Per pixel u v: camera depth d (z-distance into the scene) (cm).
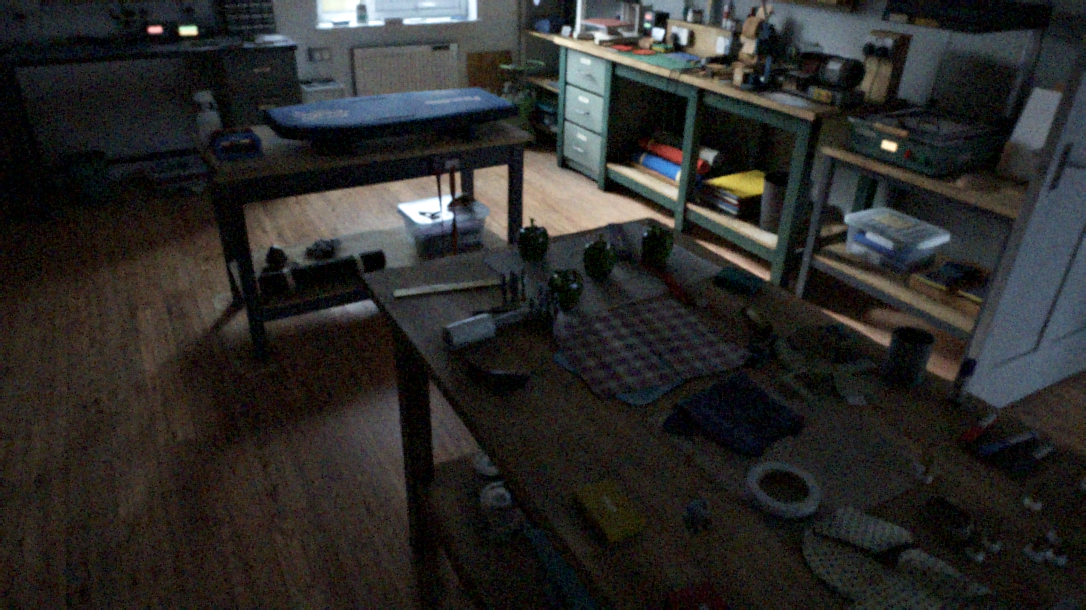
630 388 140.5
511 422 131.2
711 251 199.2
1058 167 224.3
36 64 390.8
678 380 143.3
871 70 345.7
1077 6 284.5
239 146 277.4
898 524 111.4
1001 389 276.5
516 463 121.6
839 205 402.6
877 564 103.9
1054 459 125.6
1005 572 103.6
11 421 264.2
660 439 128.0
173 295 350.6
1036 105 285.1
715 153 440.0
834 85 337.6
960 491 118.1
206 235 414.0
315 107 309.3
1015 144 291.0
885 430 131.6
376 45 536.7
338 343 315.9
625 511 109.0
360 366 300.6
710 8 435.8
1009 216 261.9
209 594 200.5
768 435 128.9
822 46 390.0
